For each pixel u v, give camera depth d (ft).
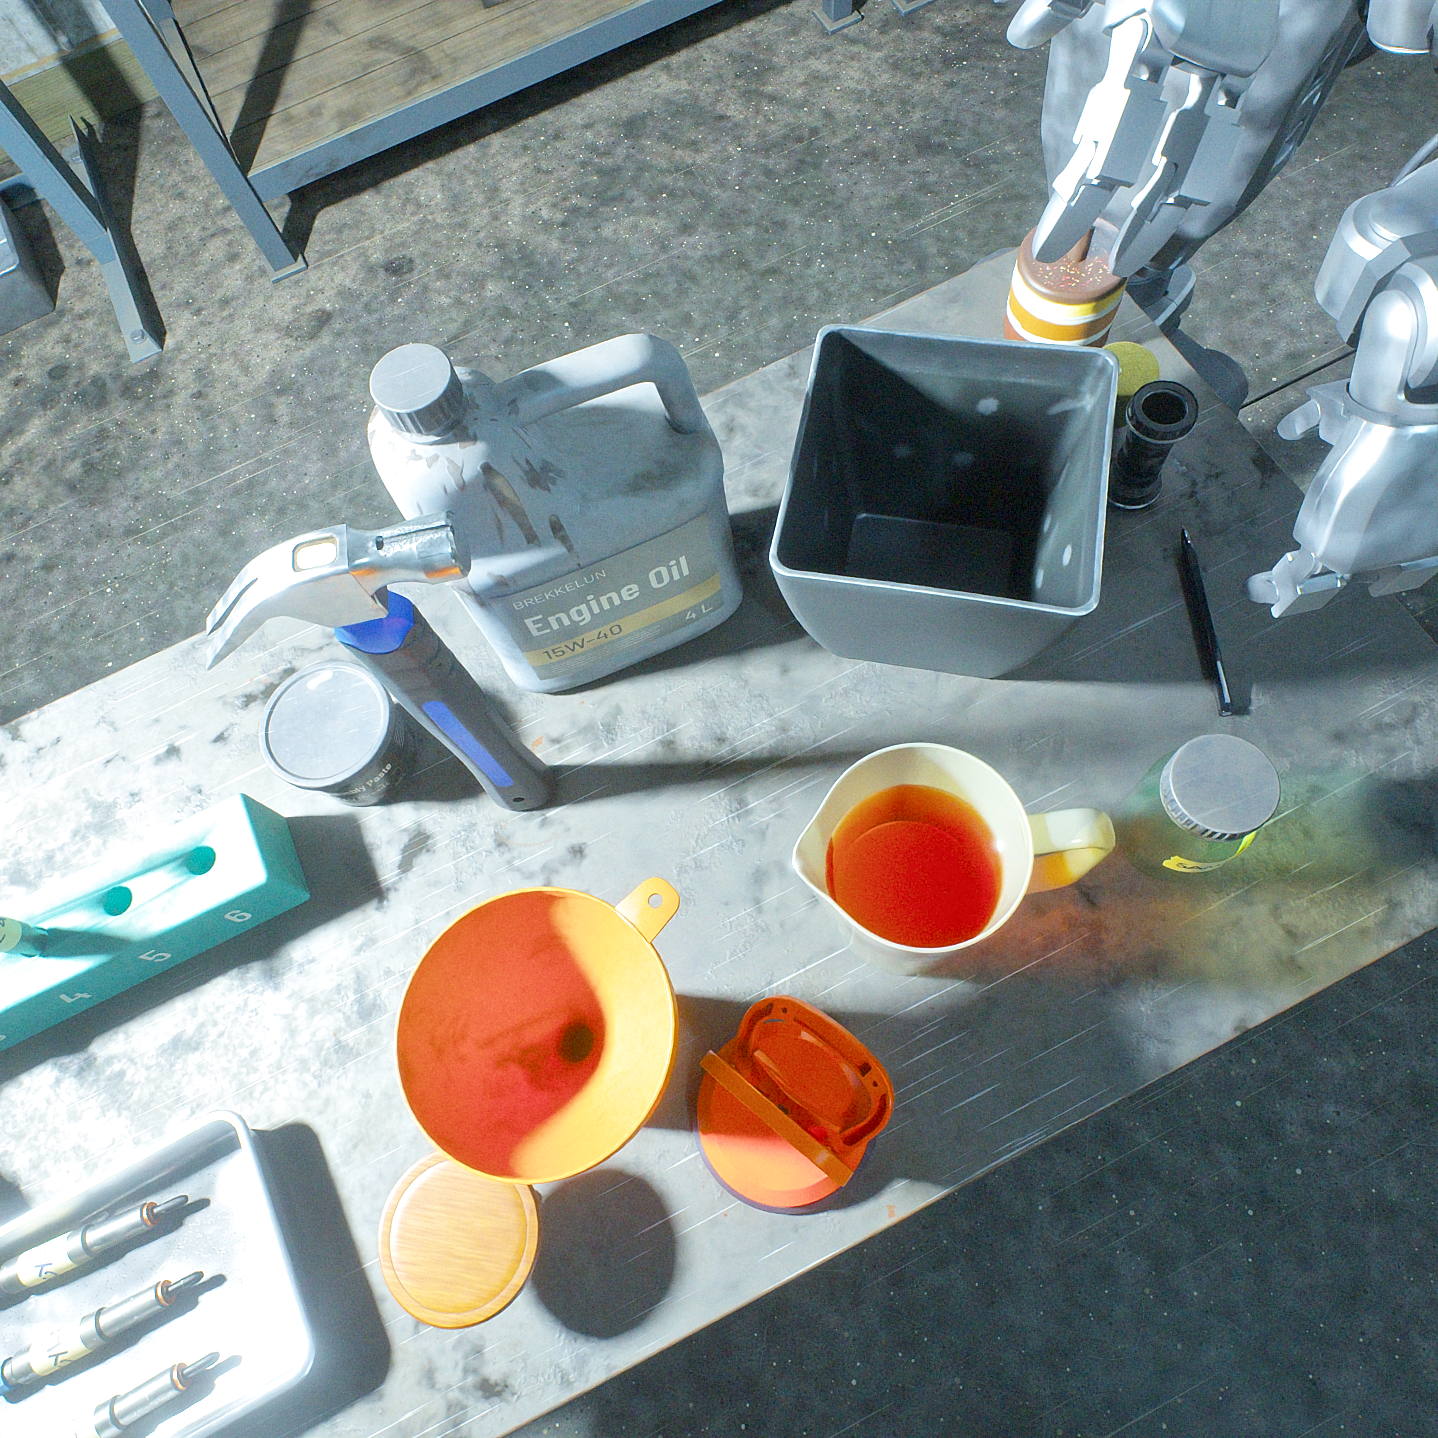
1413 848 2.183
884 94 7.062
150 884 2.229
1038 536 2.359
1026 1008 2.146
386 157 7.340
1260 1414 4.163
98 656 6.061
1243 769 1.929
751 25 7.446
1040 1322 4.358
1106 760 2.321
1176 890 2.202
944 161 6.785
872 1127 1.988
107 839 2.504
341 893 2.393
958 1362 4.335
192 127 6.003
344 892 2.393
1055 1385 4.270
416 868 2.396
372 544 1.434
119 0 5.345
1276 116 2.353
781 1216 2.051
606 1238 2.069
